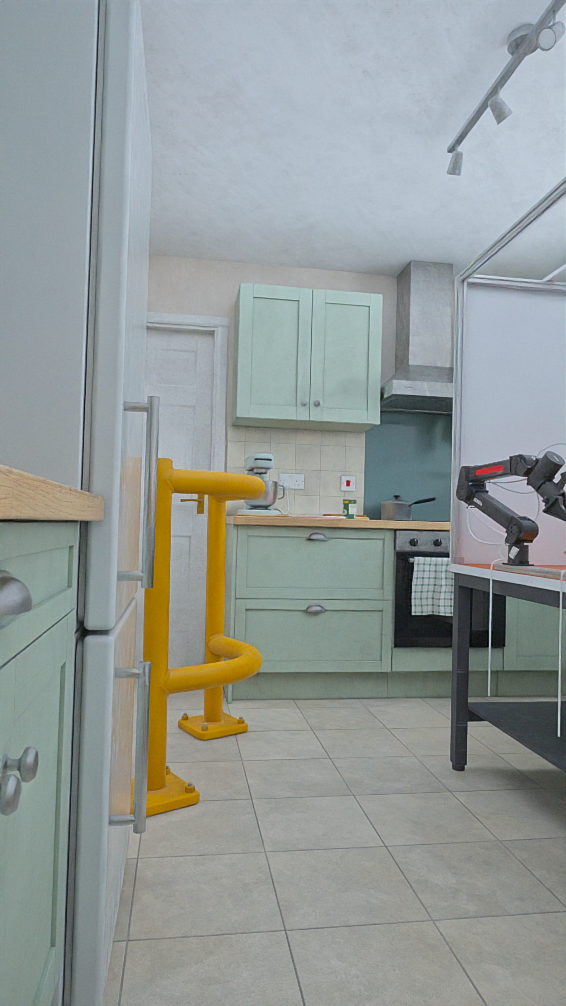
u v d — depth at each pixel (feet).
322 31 6.533
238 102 7.669
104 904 3.550
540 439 8.083
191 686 6.804
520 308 8.084
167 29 6.563
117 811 4.155
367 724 9.363
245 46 6.767
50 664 2.849
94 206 3.639
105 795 3.546
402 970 4.170
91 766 3.531
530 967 4.232
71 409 3.557
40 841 2.881
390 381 11.173
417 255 11.817
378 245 11.444
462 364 7.855
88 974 3.505
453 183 9.328
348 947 4.383
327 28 6.492
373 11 6.262
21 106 3.553
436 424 12.837
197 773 7.355
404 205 10.003
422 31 6.496
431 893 5.061
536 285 8.016
